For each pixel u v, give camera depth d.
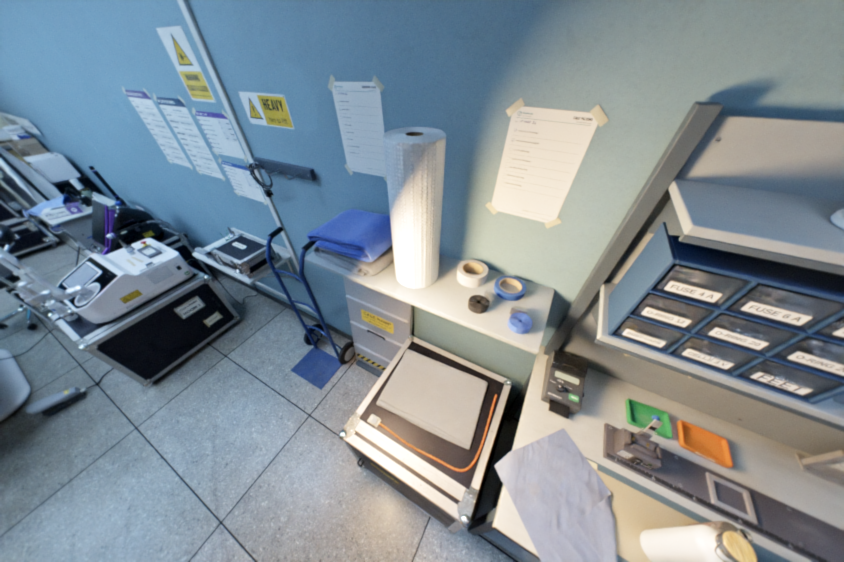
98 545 1.348
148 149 1.923
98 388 1.983
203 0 0.936
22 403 1.886
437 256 0.923
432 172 0.684
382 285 0.987
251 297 2.688
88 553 1.327
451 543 1.332
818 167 0.482
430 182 0.700
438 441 1.092
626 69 0.546
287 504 1.457
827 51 0.428
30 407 1.765
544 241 0.865
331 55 0.832
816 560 0.654
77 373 2.080
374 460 1.047
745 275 0.449
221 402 1.888
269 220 1.688
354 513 1.424
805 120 0.462
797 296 0.498
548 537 0.701
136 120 1.738
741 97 0.497
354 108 0.905
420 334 1.639
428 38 0.680
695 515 0.729
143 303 1.813
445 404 1.192
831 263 0.384
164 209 2.592
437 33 0.665
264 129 1.191
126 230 2.157
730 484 0.762
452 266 1.065
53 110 2.405
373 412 1.184
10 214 3.064
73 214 2.395
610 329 0.650
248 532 1.375
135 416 1.825
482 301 0.884
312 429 1.743
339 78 0.866
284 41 0.881
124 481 1.549
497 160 0.782
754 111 0.500
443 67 0.704
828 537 0.683
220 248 1.667
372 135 0.936
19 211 3.283
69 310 1.627
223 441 1.699
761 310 0.471
